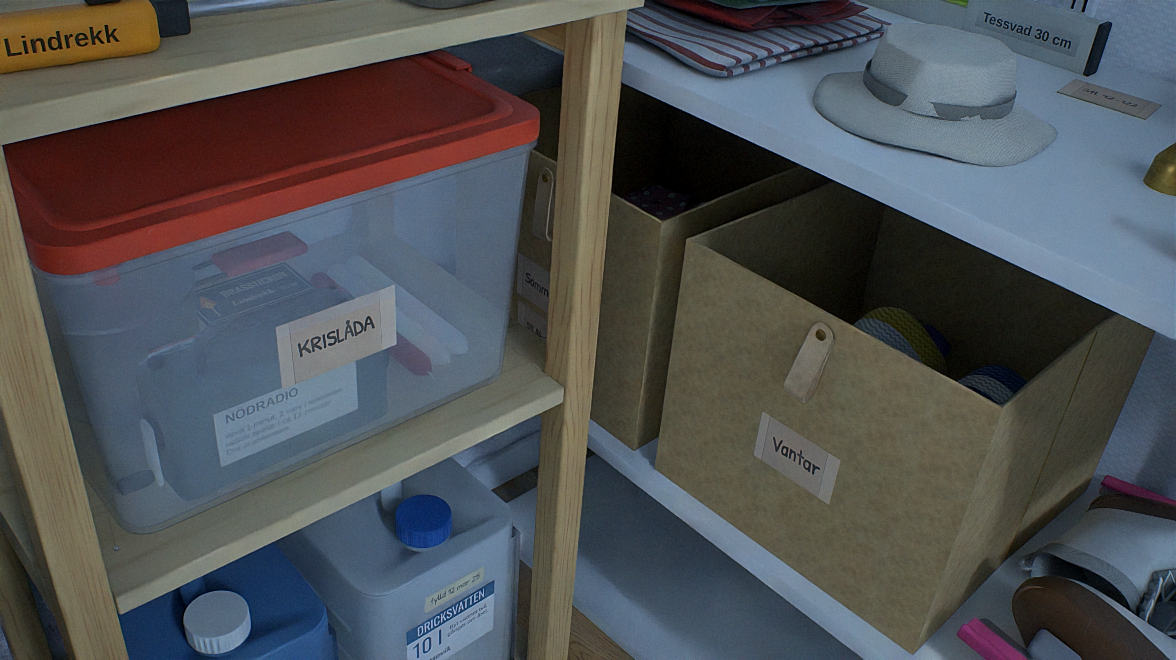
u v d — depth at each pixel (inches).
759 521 39.69
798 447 36.88
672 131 54.90
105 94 21.94
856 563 36.73
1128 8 38.33
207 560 30.54
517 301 46.90
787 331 35.48
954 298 45.56
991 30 39.15
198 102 31.96
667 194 52.51
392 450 34.83
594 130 33.14
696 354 39.15
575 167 33.93
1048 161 30.67
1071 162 30.74
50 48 22.27
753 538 40.26
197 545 30.74
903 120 30.85
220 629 36.09
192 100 23.31
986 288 44.26
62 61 22.58
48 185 26.99
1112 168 30.62
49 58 22.38
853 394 34.30
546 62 50.72
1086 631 33.34
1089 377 36.44
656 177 56.52
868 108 31.67
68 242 24.75
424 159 30.40
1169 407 42.10
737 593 56.22
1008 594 38.93
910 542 34.61
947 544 33.51
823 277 45.31
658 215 50.64
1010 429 32.07
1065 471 40.18
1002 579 39.54
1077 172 30.17
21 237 22.59
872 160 29.75
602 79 32.35
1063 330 42.33
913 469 33.51
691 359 39.44
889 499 34.66
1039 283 42.42
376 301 32.16
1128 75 37.78
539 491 42.15
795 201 40.81
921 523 34.00
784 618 55.00
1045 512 41.03
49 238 24.84
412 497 42.15
